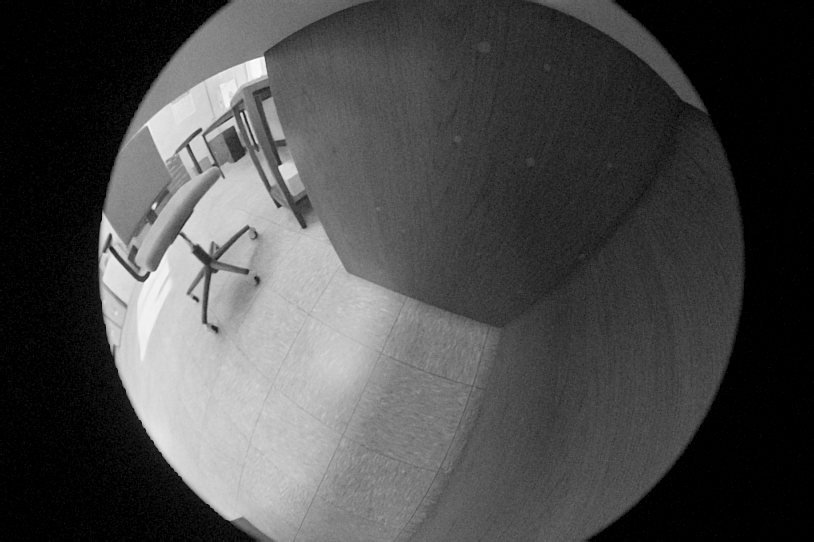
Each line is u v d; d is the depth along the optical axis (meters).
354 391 0.469
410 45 0.116
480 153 0.203
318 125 0.233
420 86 0.157
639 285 0.120
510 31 0.074
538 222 0.244
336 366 0.509
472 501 0.165
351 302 0.637
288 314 0.592
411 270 0.497
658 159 0.078
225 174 1.467
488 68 0.118
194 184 0.302
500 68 0.113
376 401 0.458
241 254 0.741
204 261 0.486
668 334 0.060
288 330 0.558
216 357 0.431
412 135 0.214
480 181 0.235
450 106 0.168
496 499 0.128
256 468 0.211
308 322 0.583
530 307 0.428
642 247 0.123
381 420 0.424
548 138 0.152
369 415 0.430
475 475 0.234
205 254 0.488
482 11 0.063
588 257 0.243
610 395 0.102
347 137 0.242
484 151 0.199
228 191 1.166
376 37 0.110
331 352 0.533
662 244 0.089
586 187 0.169
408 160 0.248
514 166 0.198
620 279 0.156
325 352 0.531
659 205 0.093
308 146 0.275
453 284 0.474
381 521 0.188
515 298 0.420
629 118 0.076
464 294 0.495
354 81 0.164
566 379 0.193
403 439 0.393
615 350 0.128
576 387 0.164
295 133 0.255
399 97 0.174
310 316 0.596
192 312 0.509
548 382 0.231
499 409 0.340
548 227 0.242
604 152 0.125
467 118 0.173
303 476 0.259
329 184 0.343
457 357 0.542
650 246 0.109
